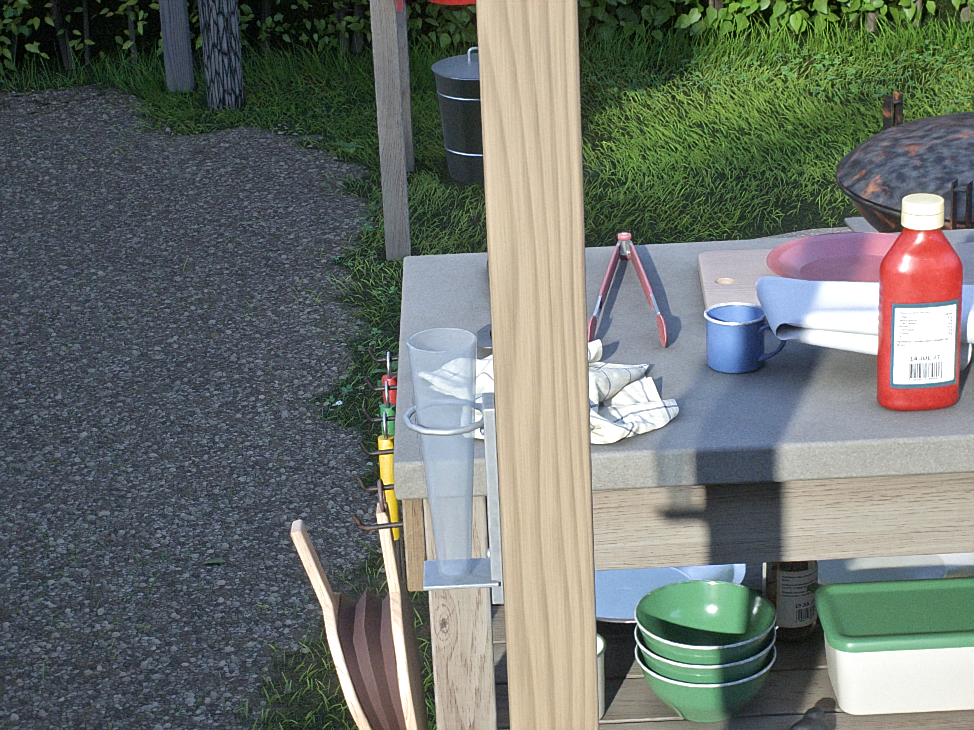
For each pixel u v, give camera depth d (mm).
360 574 3744
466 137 5863
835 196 5642
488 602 2117
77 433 4392
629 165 5995
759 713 2280
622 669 2379
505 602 1436
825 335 2135
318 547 3850
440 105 5909
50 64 7510
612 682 2353
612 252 2581
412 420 2124
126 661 3491
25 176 6191
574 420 1388
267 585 3720
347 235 5541
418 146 6304
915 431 2044
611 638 2453
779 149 6105
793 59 6991
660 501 2086
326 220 5669
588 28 7593
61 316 5059
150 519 3992
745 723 2261
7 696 3402
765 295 2189
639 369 2187
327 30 7434
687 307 2391
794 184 5705
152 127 6642
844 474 2042
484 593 2112
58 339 4914
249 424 4396
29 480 4182
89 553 3869
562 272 1352
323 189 5937
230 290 5179
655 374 2209
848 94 6594
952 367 2076
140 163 6266
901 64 6892
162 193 5963
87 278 5311
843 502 2090
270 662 3467
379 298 5009
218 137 6498
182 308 5074
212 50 6739
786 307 2152
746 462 2035
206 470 4189
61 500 4088
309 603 3651
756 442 2037
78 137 6570
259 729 3237
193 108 6840
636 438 2058
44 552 3881
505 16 1294
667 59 7073
